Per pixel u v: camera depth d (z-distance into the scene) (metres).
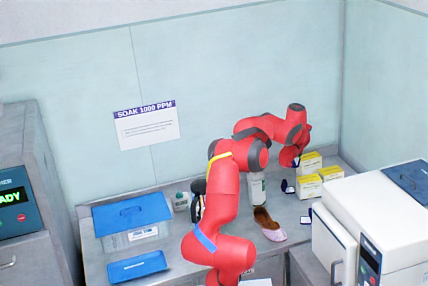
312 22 2.404
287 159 2.117
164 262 2.123
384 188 1.842
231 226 2.317
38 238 1.789
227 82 2.408
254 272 2.179
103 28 2.121
